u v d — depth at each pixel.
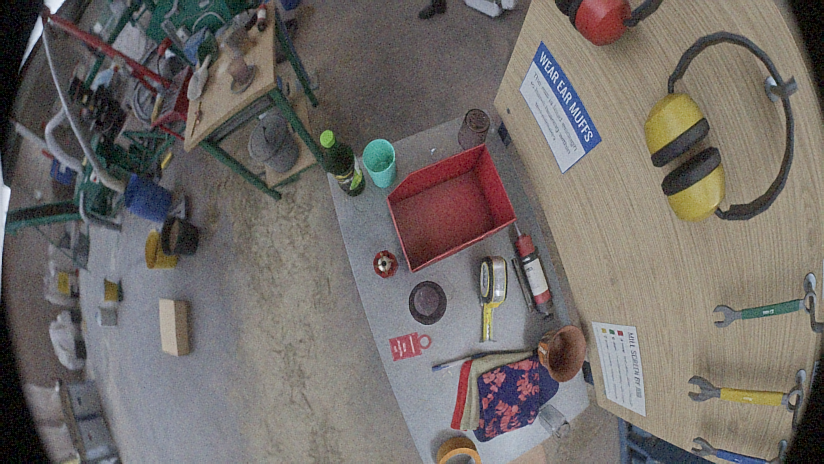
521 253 0.560
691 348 0.180
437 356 0.545
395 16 1.853
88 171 0.806
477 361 0.510
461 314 0.564
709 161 0.100
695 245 0.174
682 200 0.135
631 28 0.176
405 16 1.852
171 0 0.685
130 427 0.971
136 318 1.302
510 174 0.630
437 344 0.551
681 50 0.120
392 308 0.567
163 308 1.218
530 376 0.504
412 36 1.793
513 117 0.557
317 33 1.834
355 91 1.679
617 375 0.377
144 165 1.532
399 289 0.576
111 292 1.213
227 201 1.526
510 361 0.518
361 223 0.606
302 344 1.344
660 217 0.233
